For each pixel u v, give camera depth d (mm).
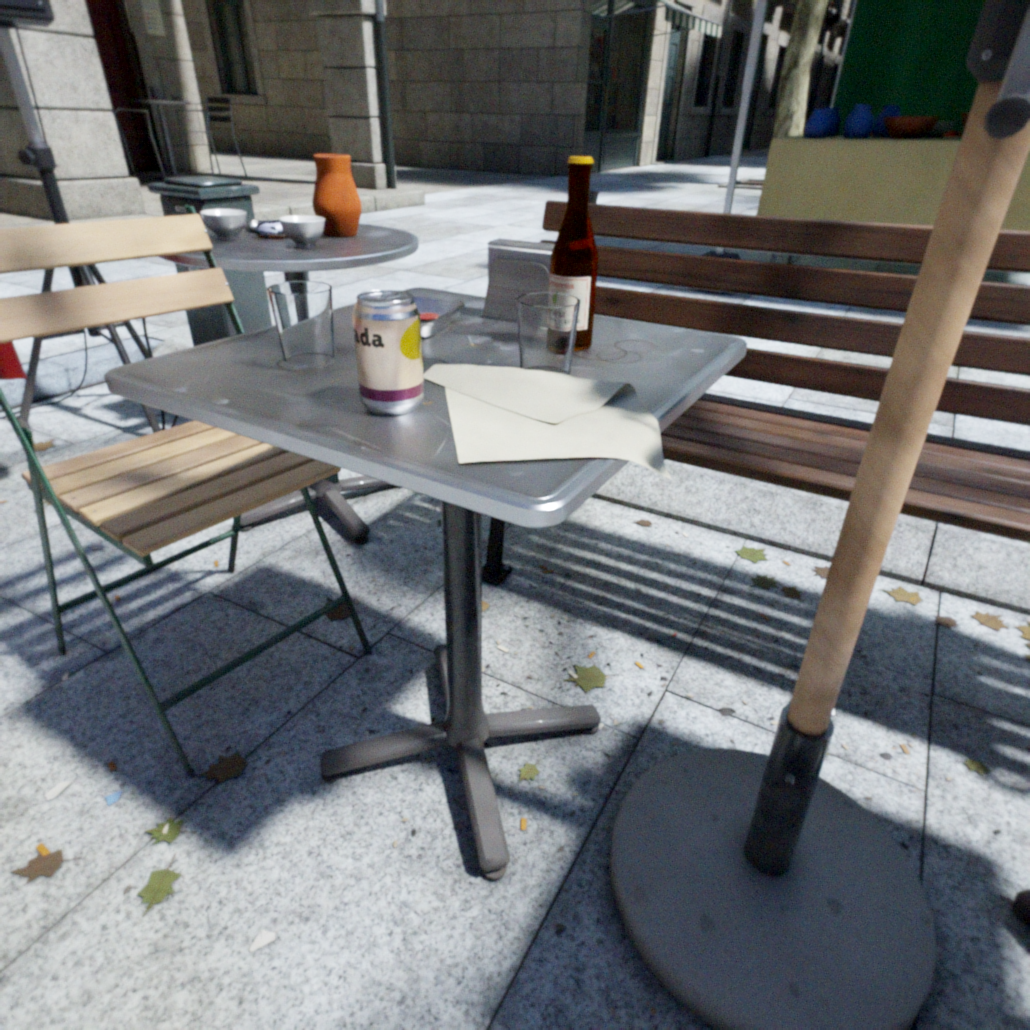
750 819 1070
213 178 2149
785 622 1608
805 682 845
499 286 1037
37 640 1512
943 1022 916
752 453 1339
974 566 1723
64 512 1089
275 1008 910
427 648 1506
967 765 1265
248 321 2283
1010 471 1292
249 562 1781
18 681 1406
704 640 1546
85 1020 900
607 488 2101
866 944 928
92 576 1112
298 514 1996
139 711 1341
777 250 1470
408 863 1079
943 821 1167
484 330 1008
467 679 1144
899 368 654
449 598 1071
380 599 1654
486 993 927
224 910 1016
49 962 958
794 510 1914
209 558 1793
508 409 736
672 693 1408
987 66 520
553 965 957
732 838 1042
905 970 912
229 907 1020
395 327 669
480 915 1013
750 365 1534
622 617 1612
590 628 1575
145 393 774
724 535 1938
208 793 1184
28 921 1004
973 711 1383
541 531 1938
